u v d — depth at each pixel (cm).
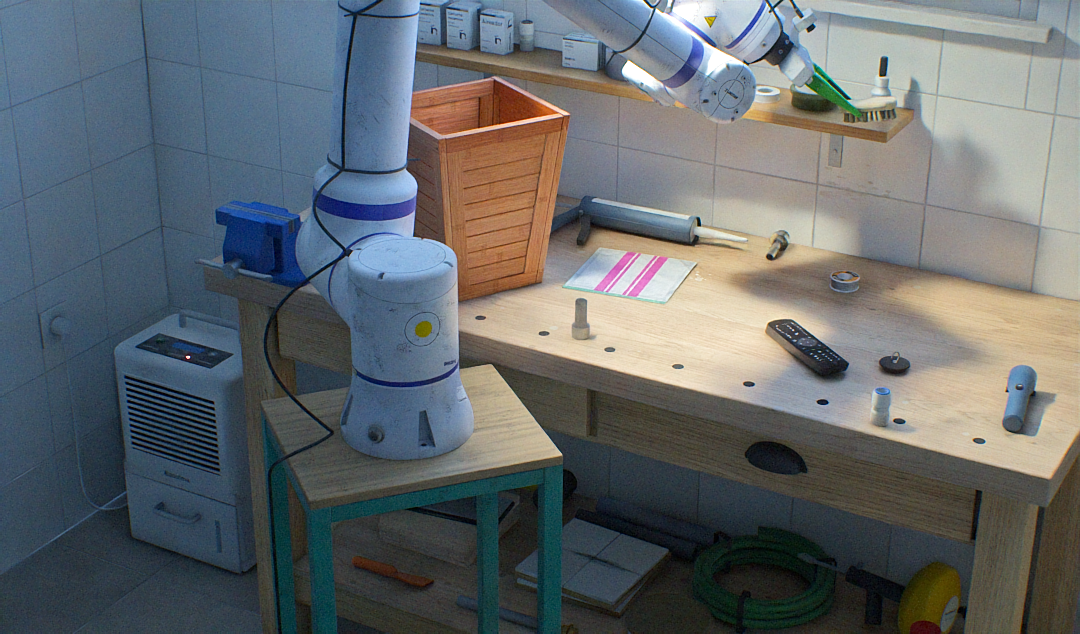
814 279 308.3
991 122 296.9
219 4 369.4
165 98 386.8
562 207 338.4
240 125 379.1
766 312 295.8
